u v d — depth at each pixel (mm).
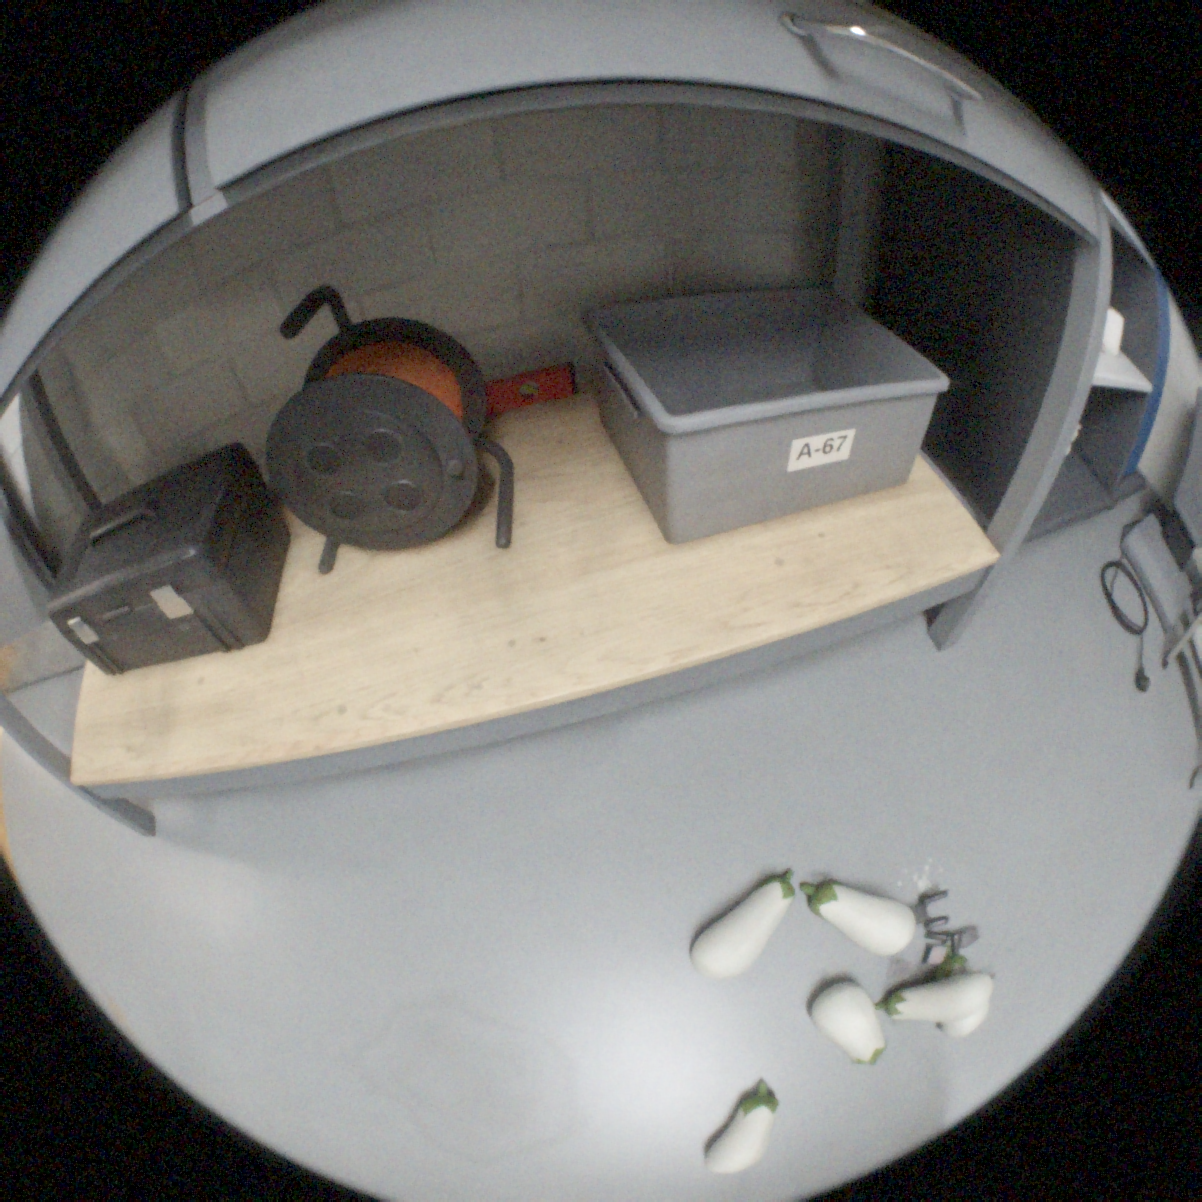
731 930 514
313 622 609
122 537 493
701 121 586
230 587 518
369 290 707
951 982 382
